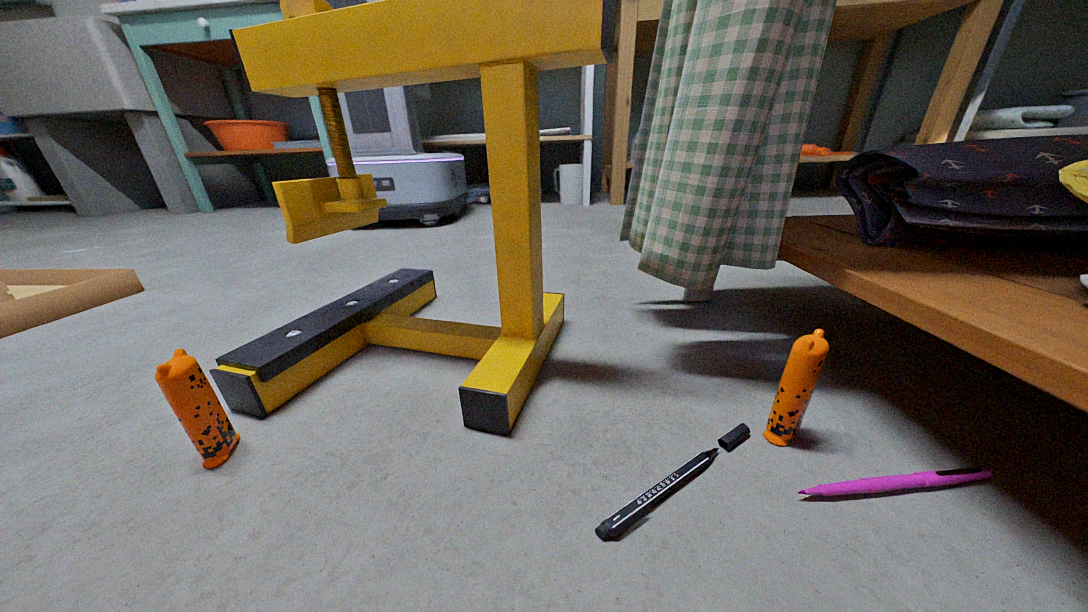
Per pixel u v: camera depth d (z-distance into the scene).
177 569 0.217
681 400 0.345
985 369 0.373
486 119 0.295
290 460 0.293
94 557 0.225
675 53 0.351
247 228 1.358
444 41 0.276
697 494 0.251
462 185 1.414
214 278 0.772
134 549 0.229
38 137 1.730
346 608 0.195
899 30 1.635
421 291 0.575
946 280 0.274
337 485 0.269
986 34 1.222
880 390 0.348
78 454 0.307
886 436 0.294
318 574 0.211
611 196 1.568
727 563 0.209
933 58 1.680
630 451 0.289
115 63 1.524
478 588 0.201
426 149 2.071
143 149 1.707
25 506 0.261
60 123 1.760
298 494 0.263
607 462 0.279
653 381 0.375
